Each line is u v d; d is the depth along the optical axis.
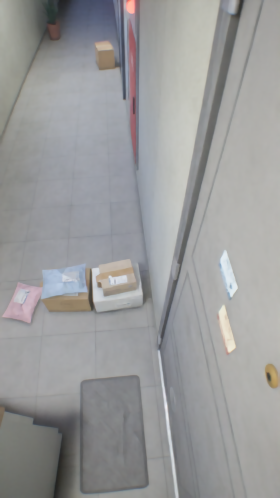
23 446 1.015
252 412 0.453
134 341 1.903
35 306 2.017
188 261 0.860
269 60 0.329
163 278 1.407
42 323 1.965
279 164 0.334
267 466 0.401
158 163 1.298
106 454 1.511
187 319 0.929
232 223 0.497
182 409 1.121
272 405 0.385
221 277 0.574
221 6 0.413
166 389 1.626
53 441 1.396
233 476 0.553
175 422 1.346
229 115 0.469
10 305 1.983
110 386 1.727
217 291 0.605
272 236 0.364
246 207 0.436
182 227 0.838
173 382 1.332
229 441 0.573
